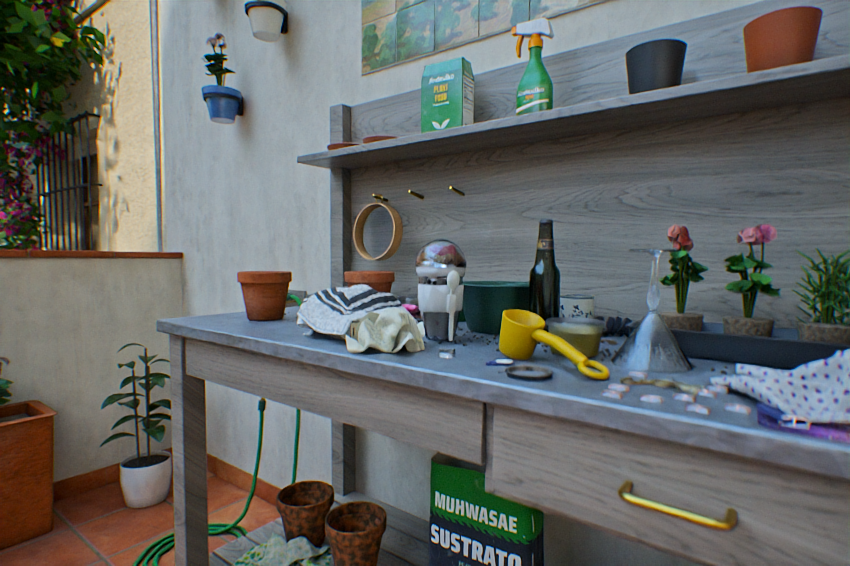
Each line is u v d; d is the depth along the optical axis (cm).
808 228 88.2
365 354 79.5
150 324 227.9
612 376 66.2
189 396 119.2
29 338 192.0
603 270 110.7
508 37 127.0
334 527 125.9
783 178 90.1
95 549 169.0
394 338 83.8
